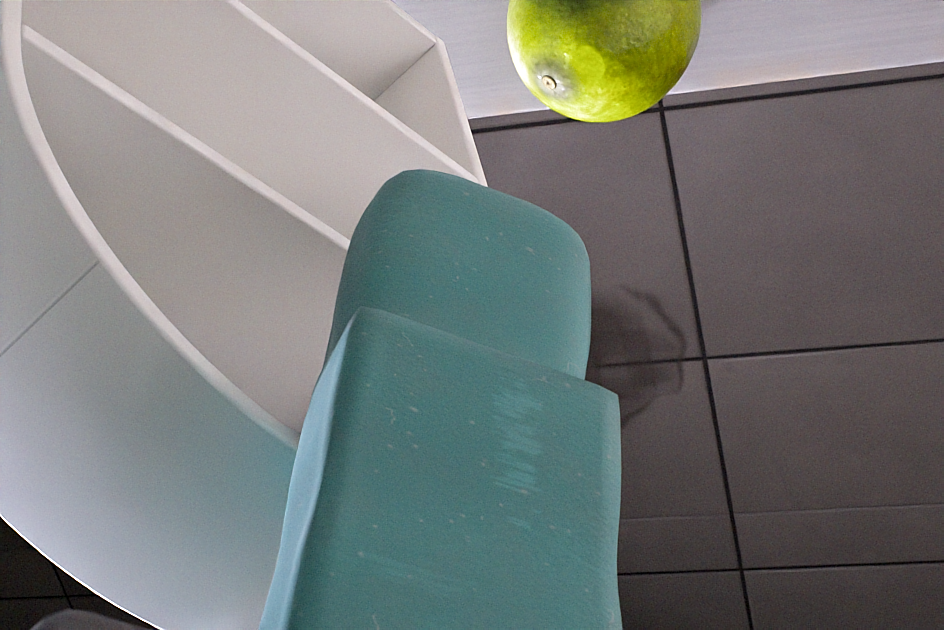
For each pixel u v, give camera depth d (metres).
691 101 1.364
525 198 1.443
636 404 1.536
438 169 0.190
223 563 0.132
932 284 1.410
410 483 0.106
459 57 0.395
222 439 0.124
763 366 1.487
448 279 0.131
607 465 0.114
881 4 0.368
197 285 0.154
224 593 0.134
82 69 0.137
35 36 0.134
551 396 0.118
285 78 0.178
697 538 1.606
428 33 0.215
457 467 0.109
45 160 0.124
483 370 0.117
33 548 1.794
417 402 0.112
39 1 0.166
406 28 0.213
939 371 1.454
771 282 1.440
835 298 1.436
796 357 1.476
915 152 1.349
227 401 0.123
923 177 1.360
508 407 0.115
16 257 0.124
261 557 0.132
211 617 0.136
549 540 0.107
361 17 0.211
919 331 1.437
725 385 1.506
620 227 1.440
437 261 0.132
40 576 1.813
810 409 1.502
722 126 1.370
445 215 0.137
